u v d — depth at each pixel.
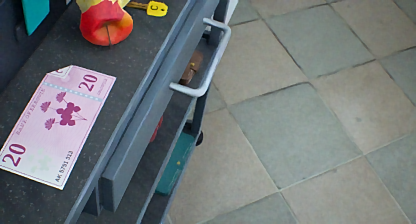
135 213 0.817
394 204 1.491
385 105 1.743
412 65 1.900
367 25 2.006
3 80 0.475
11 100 0.483
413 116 1.731
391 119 1.706
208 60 1.054
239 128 1.588
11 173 0.434
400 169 1.577
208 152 1.513
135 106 0.518
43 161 0.447
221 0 0.985
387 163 1.585
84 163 0.453
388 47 1.942
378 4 2.110
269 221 1.399
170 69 0.575
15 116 0.472
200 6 0.649
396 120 1.707
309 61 1.819
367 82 1.800
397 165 1.586
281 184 1.481
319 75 1.783
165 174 1.221
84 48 0.540
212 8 0.727
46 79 0.506
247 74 1.733
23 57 0.502
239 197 1.433
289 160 1.538
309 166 1.535
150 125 0.568
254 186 1.463
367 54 1.895
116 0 0.503
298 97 1.703
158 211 1.178
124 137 0.508
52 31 0.549
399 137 1.662
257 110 1.641
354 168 1.554
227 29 0.674
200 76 1.023
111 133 0.478
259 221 1.394
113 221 0.802
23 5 0.442
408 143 1.650
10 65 0.480
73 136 0.468
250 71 1.744
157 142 0.910
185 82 0.991
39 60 0.520
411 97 1.789
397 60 1.903
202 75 1.025
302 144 1.583
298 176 1.507
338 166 1.551
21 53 0.494
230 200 1.423
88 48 0.541
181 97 0.982
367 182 1.528
